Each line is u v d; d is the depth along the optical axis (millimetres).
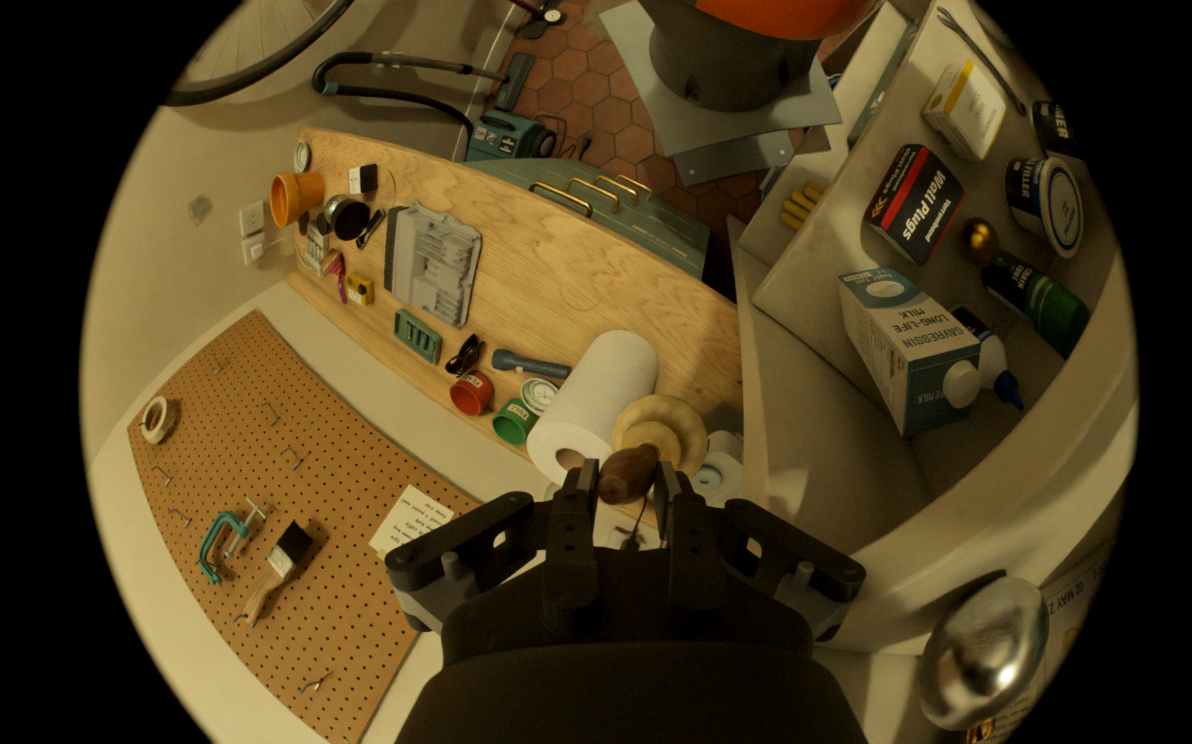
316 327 678
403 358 742
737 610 61
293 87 307
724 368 528
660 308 504
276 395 493
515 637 53
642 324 529
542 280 535
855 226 265
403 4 359
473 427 728
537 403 688
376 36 399
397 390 697
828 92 314
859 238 270
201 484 272
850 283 276
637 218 726
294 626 266
